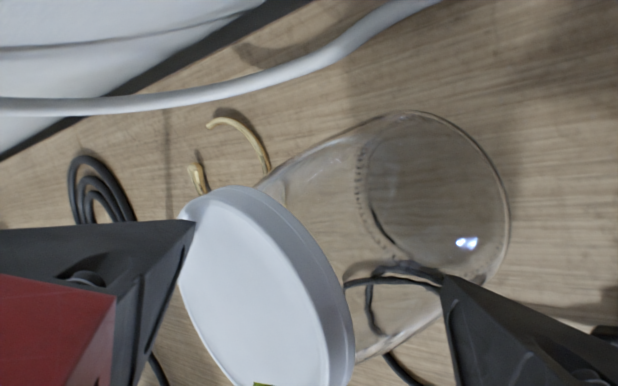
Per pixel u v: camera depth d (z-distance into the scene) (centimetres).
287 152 24.0
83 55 23.5
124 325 7.9
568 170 15.3
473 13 15.8
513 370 9.5
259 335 13.2
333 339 11.4
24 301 6.6
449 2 16.2
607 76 13.8
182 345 40.3
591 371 8.5
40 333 6.2
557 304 16.9
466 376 11.6
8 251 8.2
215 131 27.6
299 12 20.7
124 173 37.7
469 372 11.5
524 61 15.1
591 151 14.6
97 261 9.0
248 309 13.2
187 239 12.6
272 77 21.8
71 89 32.1
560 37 14.3
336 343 11.4
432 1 15.6
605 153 14.4
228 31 28.4
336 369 11.6
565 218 15.8
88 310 6.7
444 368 21.4
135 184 36.9
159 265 9.7
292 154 23.8
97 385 7.1
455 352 12.3
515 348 9.6
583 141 14.7
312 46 20.8
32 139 59.0
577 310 16.4
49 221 55.3
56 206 51.8
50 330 6.3
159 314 11.3
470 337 11.6
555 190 15.7
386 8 16.7
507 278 17.9
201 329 15.5
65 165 46.1
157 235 11.3
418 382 22.6
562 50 14.3
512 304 12.3
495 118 16.3
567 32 14.1
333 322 11.4
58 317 6.5
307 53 21.1
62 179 47.9
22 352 5.9
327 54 19.2
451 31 16.4
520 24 14.9
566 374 8.3
